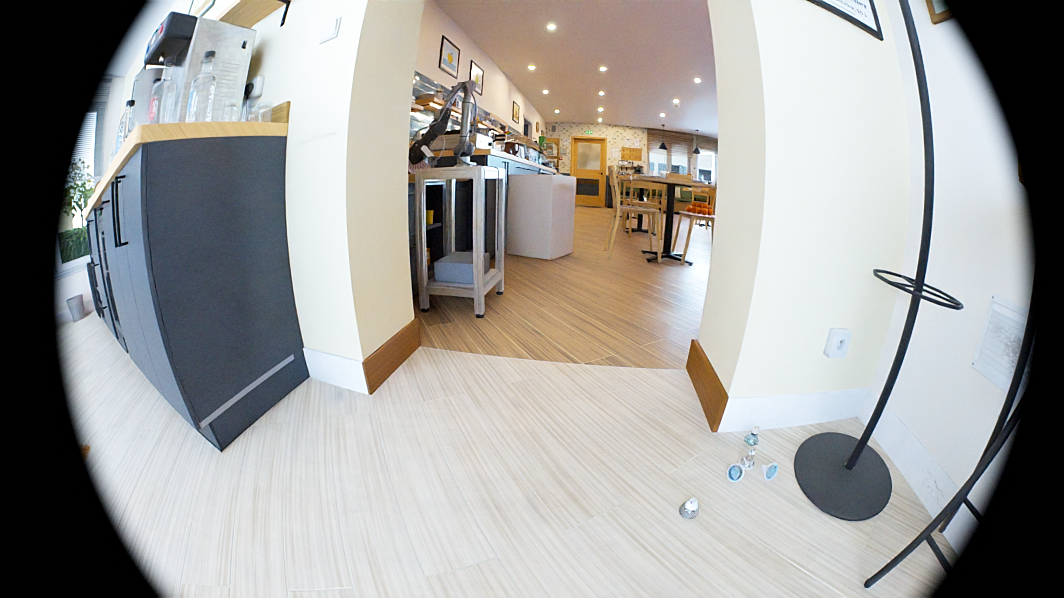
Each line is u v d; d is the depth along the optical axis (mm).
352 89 769
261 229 795
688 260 3292
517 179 2962
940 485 300
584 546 564
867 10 415
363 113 854
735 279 909
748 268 819
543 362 1328
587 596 442
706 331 1140
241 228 707
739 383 858
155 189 359
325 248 914
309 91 775
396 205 1153
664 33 2966
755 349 824
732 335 901
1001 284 221
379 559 470
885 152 583
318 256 926
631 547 552
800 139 649
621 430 942
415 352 1347
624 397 1106
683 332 1618
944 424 369
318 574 381
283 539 425
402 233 1221
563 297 2079
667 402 1069
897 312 686
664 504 661
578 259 3090
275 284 884
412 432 885
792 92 614
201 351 561
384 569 450
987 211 253
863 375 788
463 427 933
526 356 1370
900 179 590
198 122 444
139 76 377
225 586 232
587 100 6817
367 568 440
